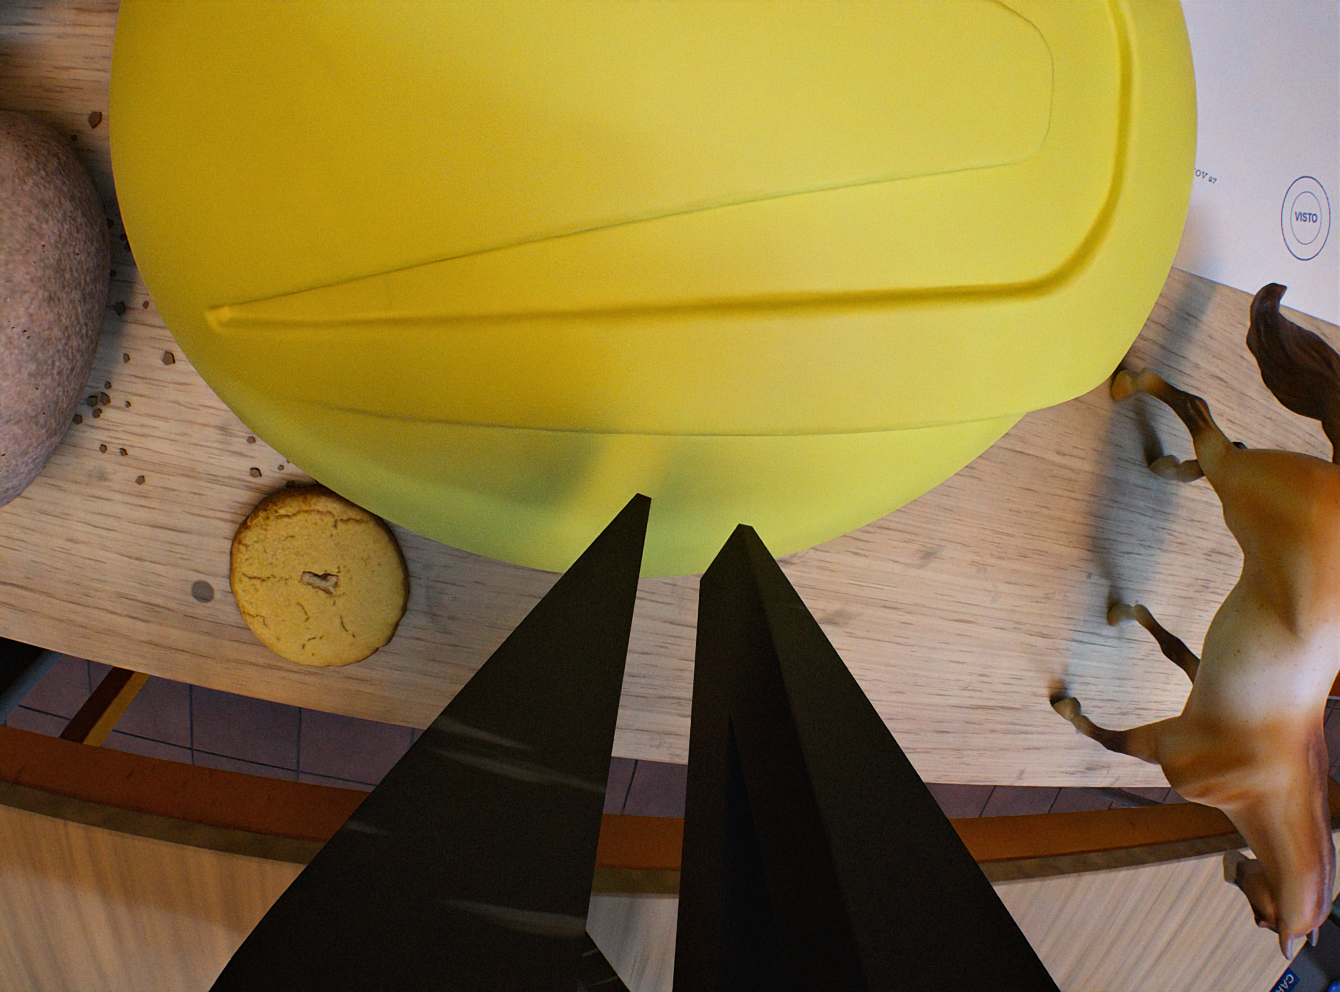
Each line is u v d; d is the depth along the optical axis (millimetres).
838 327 92
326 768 1292
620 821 334
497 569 273
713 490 115
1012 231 98
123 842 243
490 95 76
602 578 67
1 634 243
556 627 60
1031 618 326
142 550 246
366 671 277
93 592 246
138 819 252
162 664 261
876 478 127
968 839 364
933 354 99
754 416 98
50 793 246
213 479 243
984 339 101
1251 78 260
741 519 123
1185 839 387
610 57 74
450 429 103
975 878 55
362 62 75
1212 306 293
